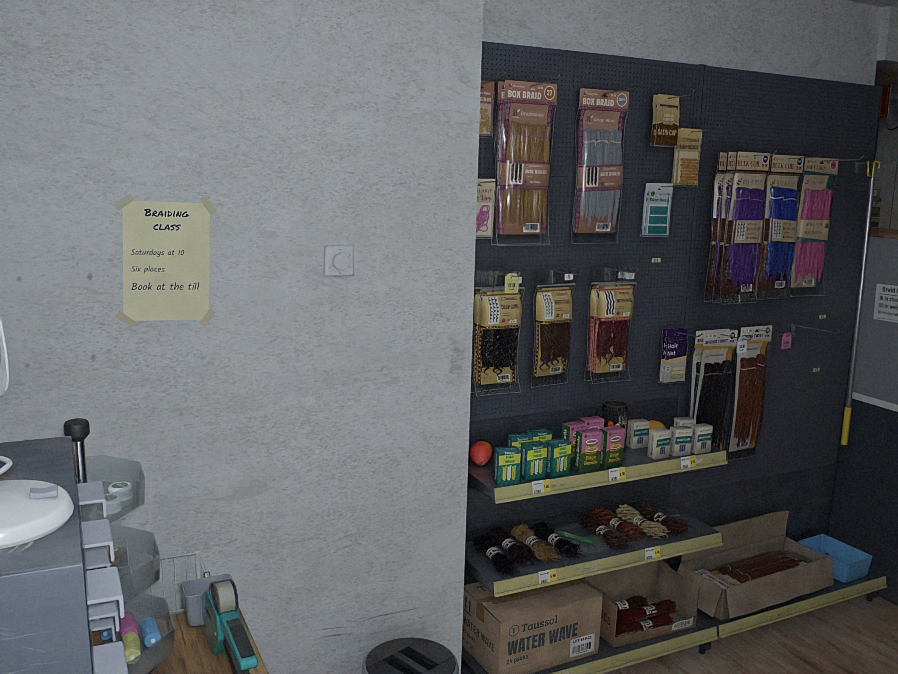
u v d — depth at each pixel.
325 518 2.386
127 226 2.004
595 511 3.001
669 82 2.813
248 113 2.077
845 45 3.223
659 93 2.804
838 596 3.250
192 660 1.483
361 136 2.215
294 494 2.330
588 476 2.635
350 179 2.225
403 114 2.253
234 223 2.115
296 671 2.441
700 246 3.010
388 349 2.369
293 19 2.079
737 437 3.266
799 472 3.487
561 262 2.763
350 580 2.460
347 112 2.186
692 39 2.898
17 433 1.985
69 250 1.959
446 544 2.583
